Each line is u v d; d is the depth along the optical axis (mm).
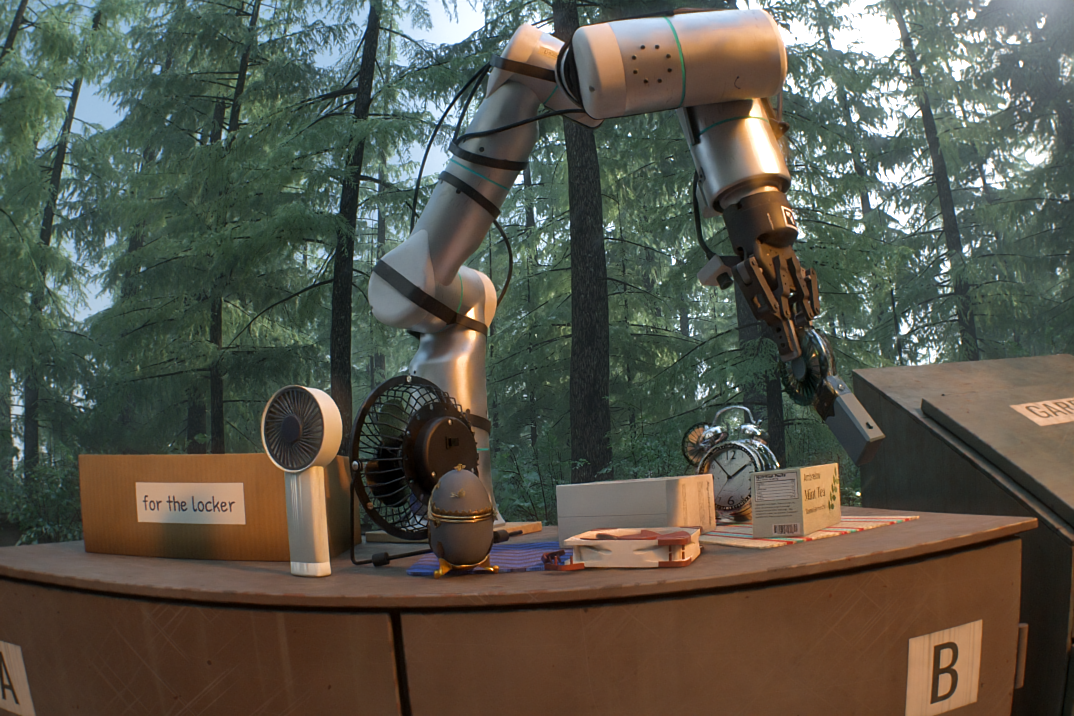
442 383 1123
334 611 582
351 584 636
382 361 29717
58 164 15366
